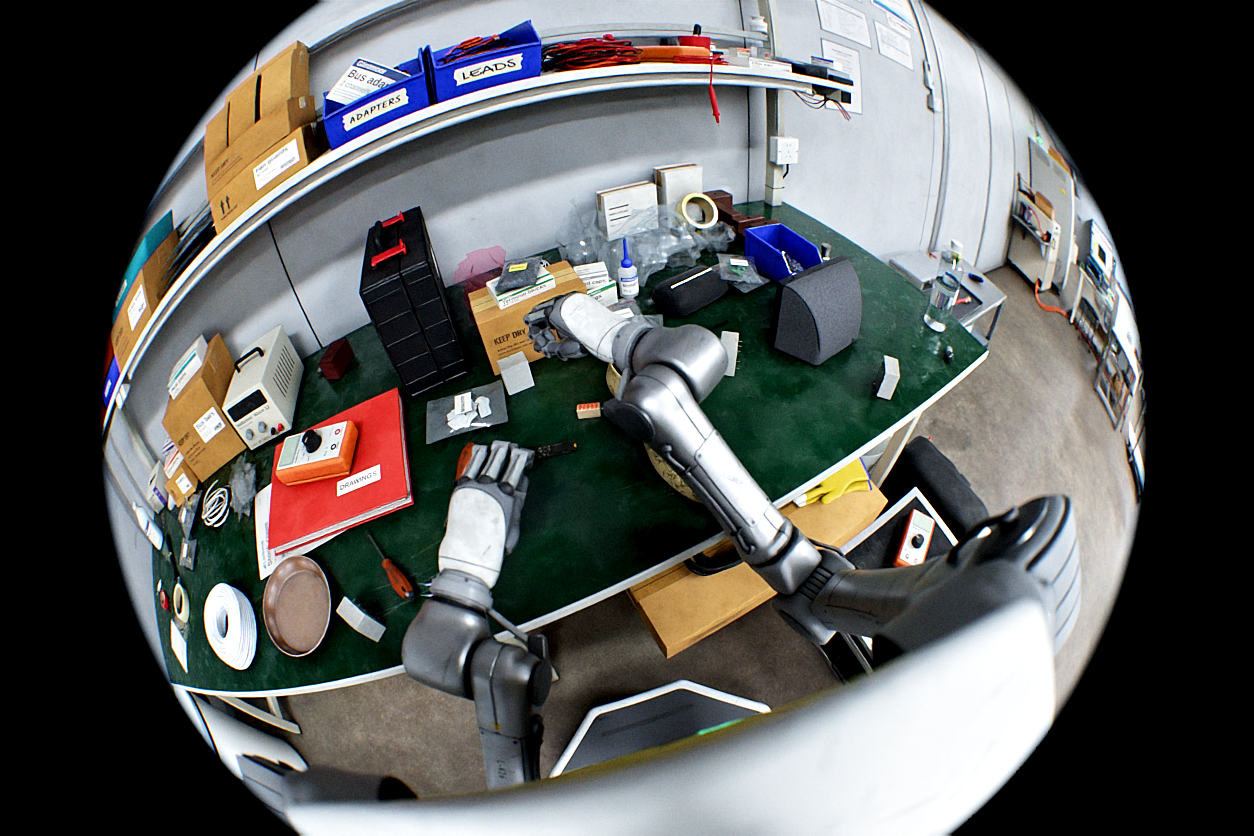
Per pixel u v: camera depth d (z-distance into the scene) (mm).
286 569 527
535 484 631
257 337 814
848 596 378
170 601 421
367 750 914
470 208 929
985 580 140
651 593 833
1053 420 1502
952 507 1046
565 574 541
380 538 584
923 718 71
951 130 1277
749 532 487
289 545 564
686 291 830
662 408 451
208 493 653
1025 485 1313
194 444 609
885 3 569
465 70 452
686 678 1122
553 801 75
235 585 508
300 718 930
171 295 350
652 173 1068
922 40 746
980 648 79
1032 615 77
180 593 449
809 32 792
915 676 82
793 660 1112
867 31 768
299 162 423
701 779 76
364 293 585
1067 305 2369
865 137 1204
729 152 1100
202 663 352
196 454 625
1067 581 101
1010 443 1473
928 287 1567
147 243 202
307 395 819
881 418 654
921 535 950
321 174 470
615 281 948
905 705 77
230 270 642
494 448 482
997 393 1678
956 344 763
